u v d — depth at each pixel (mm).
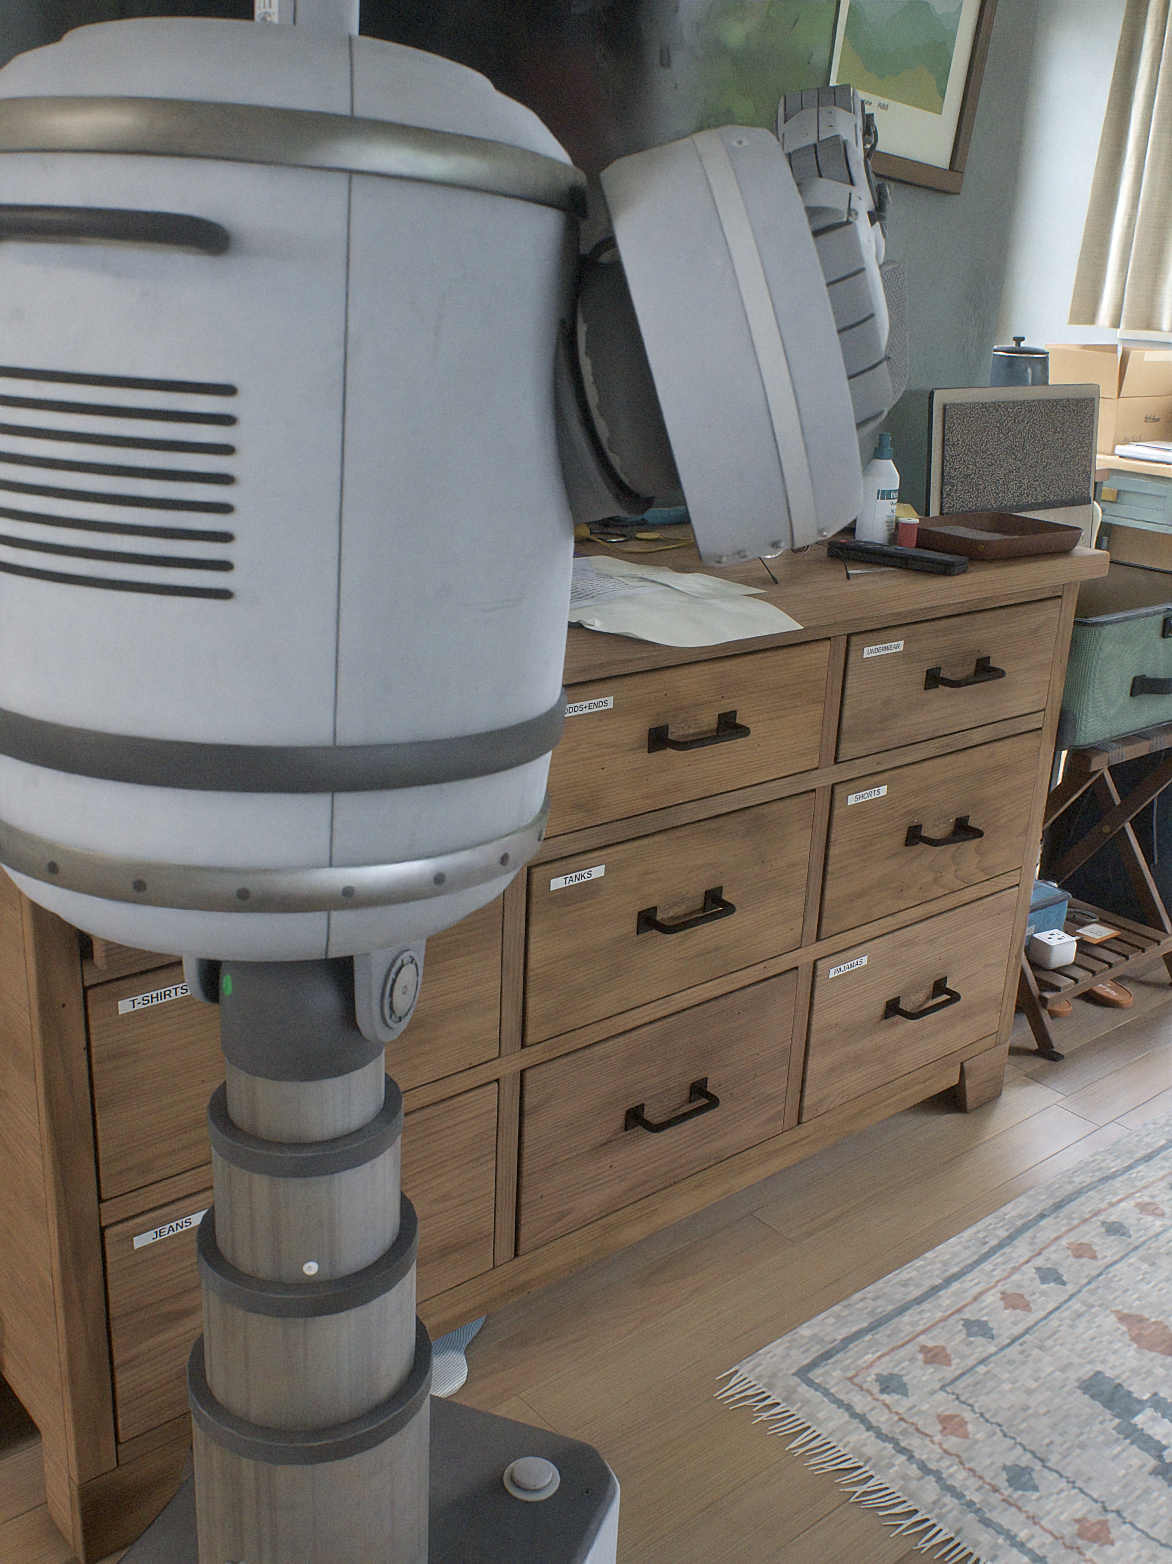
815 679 1798
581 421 752
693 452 715
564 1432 1663
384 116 650
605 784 1621
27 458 681
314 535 673
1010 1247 2006
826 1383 1746
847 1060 2069
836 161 1081
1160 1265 1983
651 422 753
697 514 743
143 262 643
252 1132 923
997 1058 2341
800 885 1891
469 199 677
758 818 1802
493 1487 1270
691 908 1769
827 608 1734
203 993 930
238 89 633
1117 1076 2459
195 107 627
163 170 636
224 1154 925
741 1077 1923
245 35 662
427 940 1520
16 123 653
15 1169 1399
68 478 673
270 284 645
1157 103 4347
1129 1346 1830
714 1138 1922
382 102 651
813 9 1908
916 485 2604
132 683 688
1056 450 2624
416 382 677
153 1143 1375
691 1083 1858
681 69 1810
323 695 695
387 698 708
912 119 2322
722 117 1874
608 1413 1693
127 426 659
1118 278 4552
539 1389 1724
